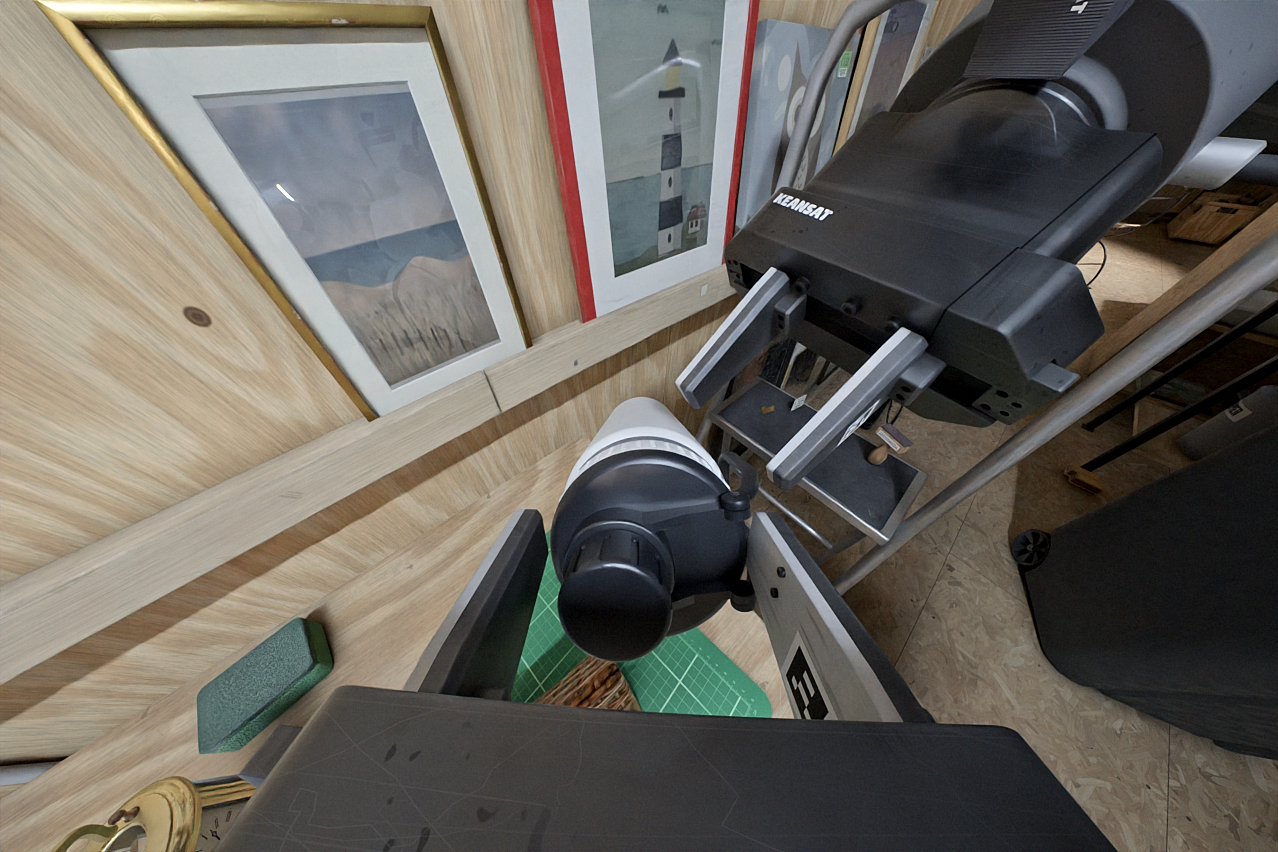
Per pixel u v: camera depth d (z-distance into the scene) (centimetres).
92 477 24.1
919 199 9.2
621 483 9.8
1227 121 7.4
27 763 31.9
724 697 27.8
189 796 17.9
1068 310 7.0
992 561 109.6
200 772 25.8
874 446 60.0
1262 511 58.8
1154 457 112.5
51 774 25.9
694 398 13.7
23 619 20.4
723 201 47.5
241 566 35.7
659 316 47.3
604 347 43.5
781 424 65.0
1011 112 8.2
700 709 27.3
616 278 42.3
